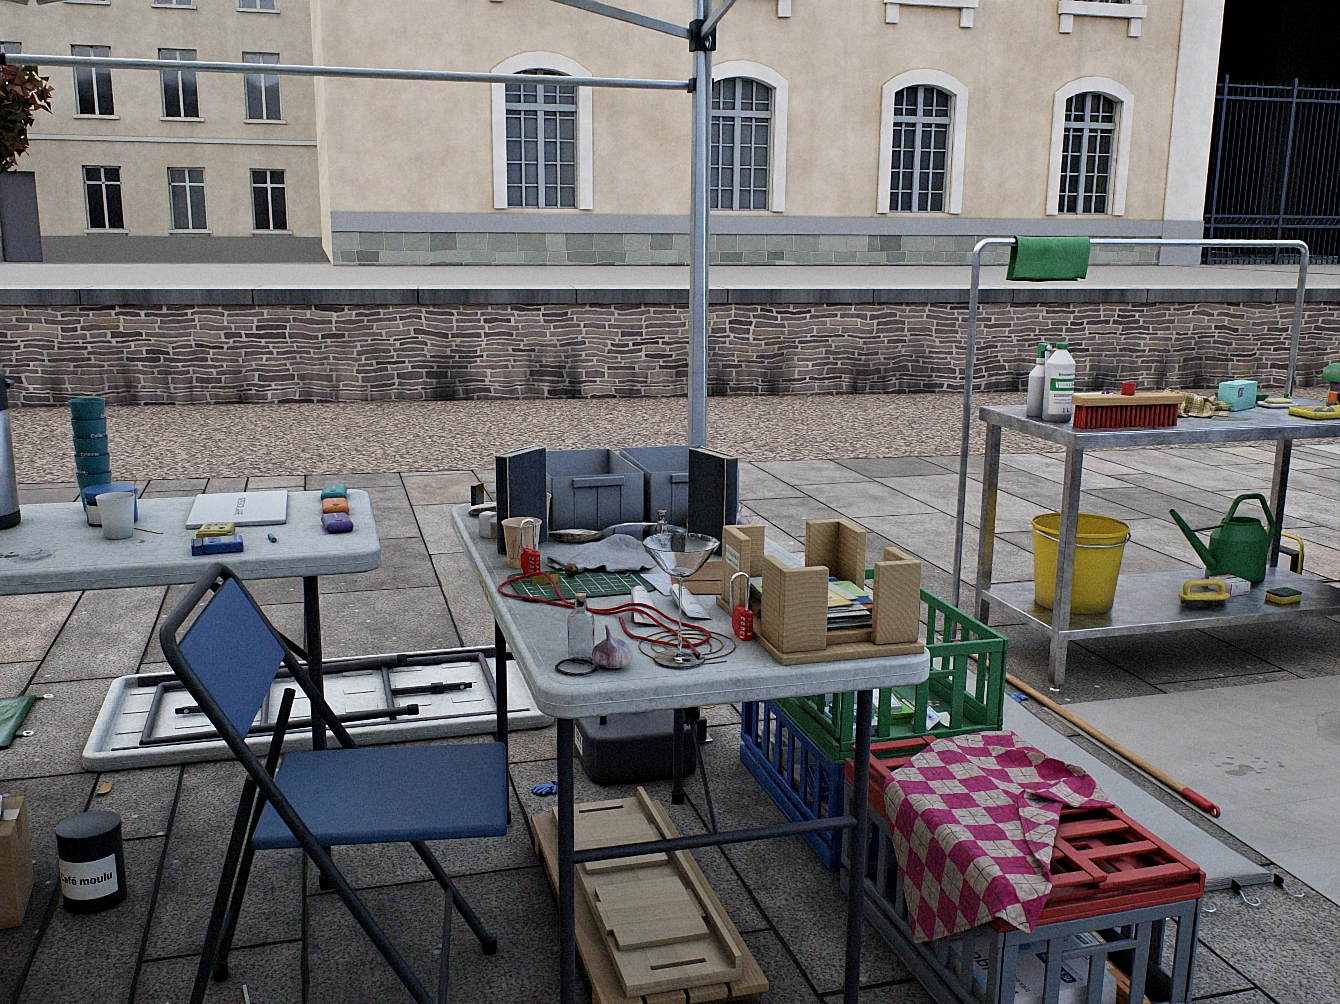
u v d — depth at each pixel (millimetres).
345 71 2853
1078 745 3351
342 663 3791
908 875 2319
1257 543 4189
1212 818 2967
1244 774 3207
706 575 2286
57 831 2510
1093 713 3598
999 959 2047
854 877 2084
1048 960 2080
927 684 2678
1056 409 3727
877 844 2731
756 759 3168
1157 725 3516
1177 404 3678
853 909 2097
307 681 2234
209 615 1974
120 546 2469
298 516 2730
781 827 2029
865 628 1916
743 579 2020
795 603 1836
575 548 2422
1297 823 2946
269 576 2407
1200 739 3423
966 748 2602
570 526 2606
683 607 2065
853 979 2125
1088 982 2120
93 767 3160
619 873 2530
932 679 3037
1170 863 2180
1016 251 4024
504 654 2823
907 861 2320
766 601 1903
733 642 1934
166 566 2352
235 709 1869
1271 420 3806
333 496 2862
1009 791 2374
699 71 3015
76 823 2543
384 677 3733
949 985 2204
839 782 2671
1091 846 2238
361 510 2792
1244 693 3763
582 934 2356
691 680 1782
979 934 2317
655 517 2656
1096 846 2237
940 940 2231
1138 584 4195
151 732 3343
